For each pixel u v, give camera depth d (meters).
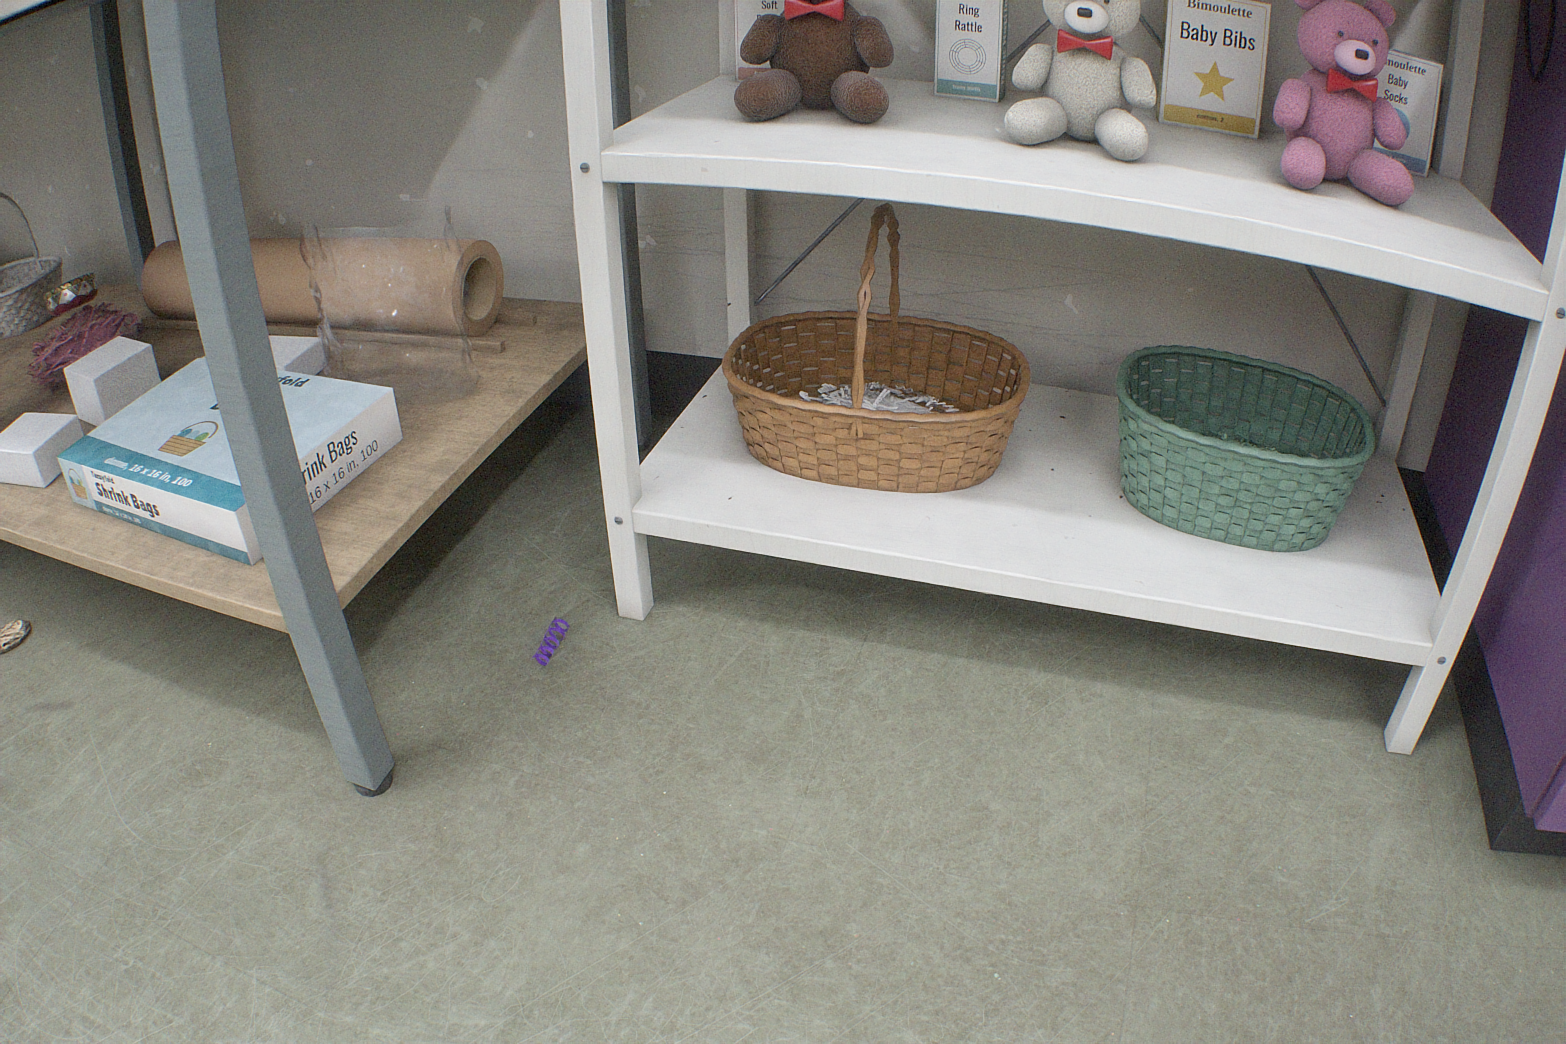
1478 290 0.679
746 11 1.042
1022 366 1.093
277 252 1.254
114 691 1.018
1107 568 0.969
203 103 0.562
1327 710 0.997
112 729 0.969
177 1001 0.712
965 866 0.864
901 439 1.023
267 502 0.730
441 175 1.381
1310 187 0.794
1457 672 1.011
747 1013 0.750
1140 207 0.743
